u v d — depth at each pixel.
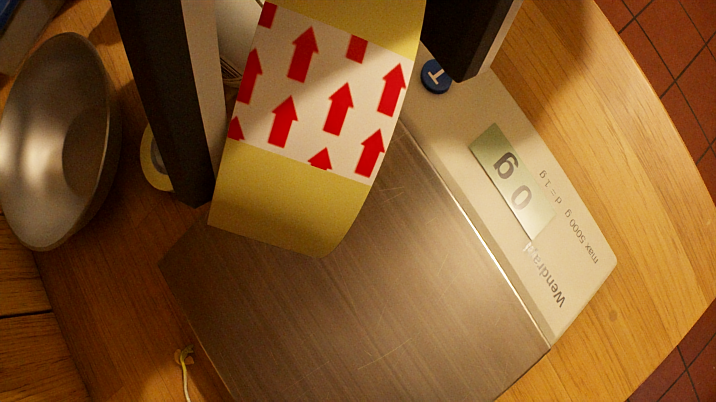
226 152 0.054
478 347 0.236
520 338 0.231
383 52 0.053
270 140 0.054
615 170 0.272
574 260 0.251
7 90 0.395
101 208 0.351
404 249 0.248
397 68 0.053
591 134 0.277
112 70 0.359
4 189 0.314
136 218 0.343
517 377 0.230
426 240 0.246
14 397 0.262
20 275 0.337
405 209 0.249
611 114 0.275
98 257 0.349
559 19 0.286
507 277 0.236
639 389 0.990
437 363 0.240
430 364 0.241
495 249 0.251
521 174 0.260
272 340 0.259
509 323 0.233
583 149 0.278
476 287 0.238
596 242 0.254
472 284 0.239
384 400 0.244
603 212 0.273
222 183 0.058
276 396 0.257
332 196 0.059
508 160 0.262
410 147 0.250
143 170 0.322
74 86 0.347
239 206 0.061
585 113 0.279
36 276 0.358
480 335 0.236
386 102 0.054
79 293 0.352
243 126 0.053
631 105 0.272
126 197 0.346
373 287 0.250
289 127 0.053
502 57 0.293
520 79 0.290
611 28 0.277
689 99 1.004
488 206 0.256
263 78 0.051
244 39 0.250
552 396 0.272
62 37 0.303
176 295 0.274
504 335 0.233
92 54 0.307
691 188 0.258
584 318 0.271
